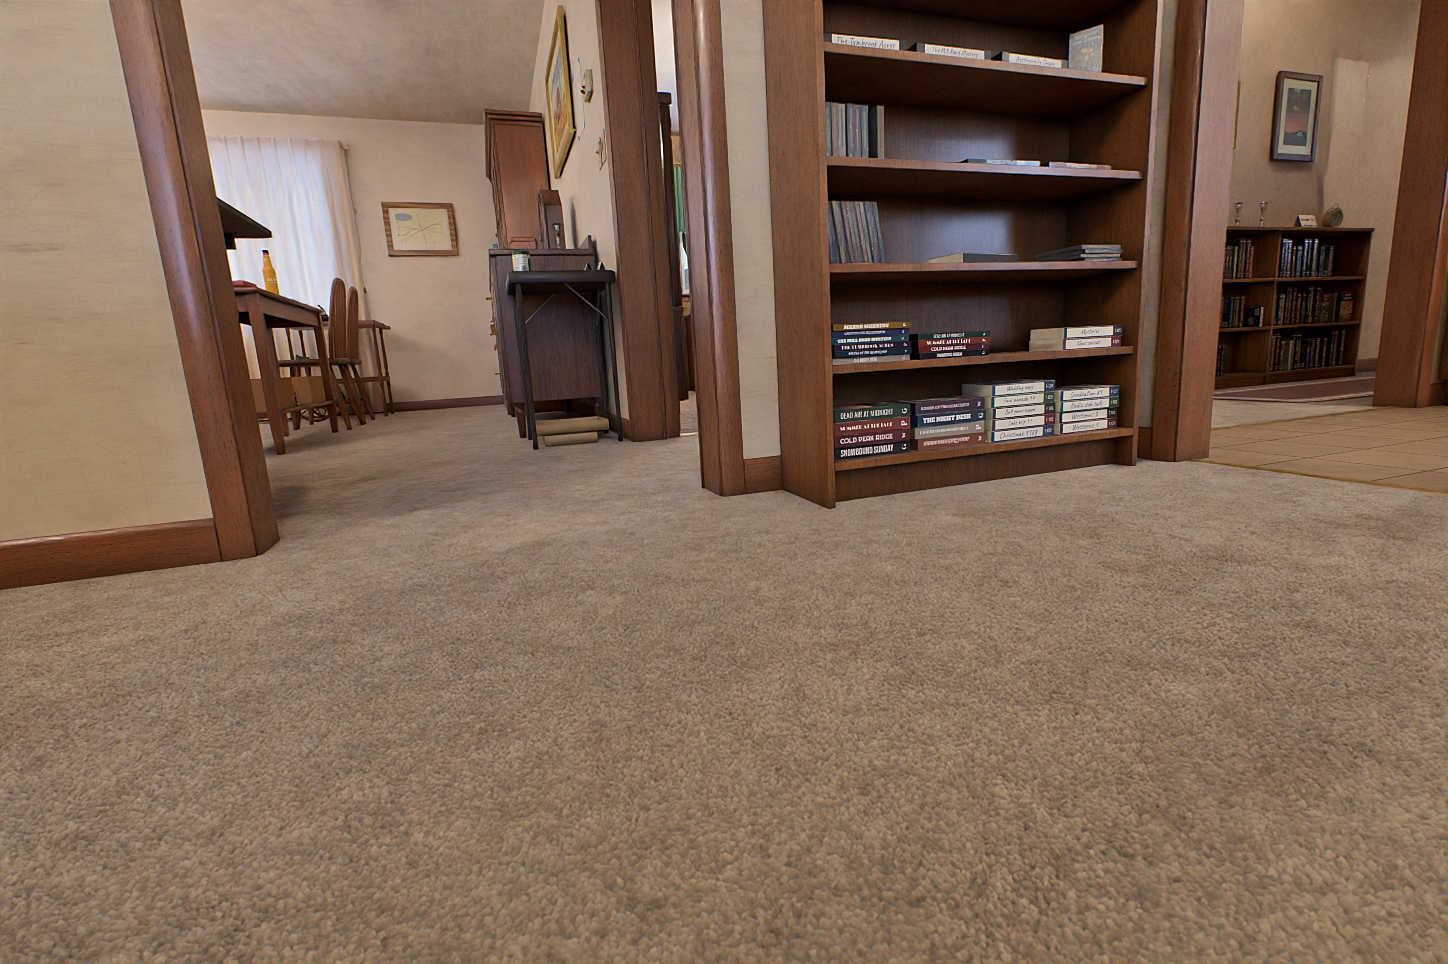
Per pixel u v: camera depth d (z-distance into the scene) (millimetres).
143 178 1146
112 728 662
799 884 424
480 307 6015
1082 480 1557
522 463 2318
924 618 822
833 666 711
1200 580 888
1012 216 1727
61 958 396
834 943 380
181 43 1199
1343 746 528
